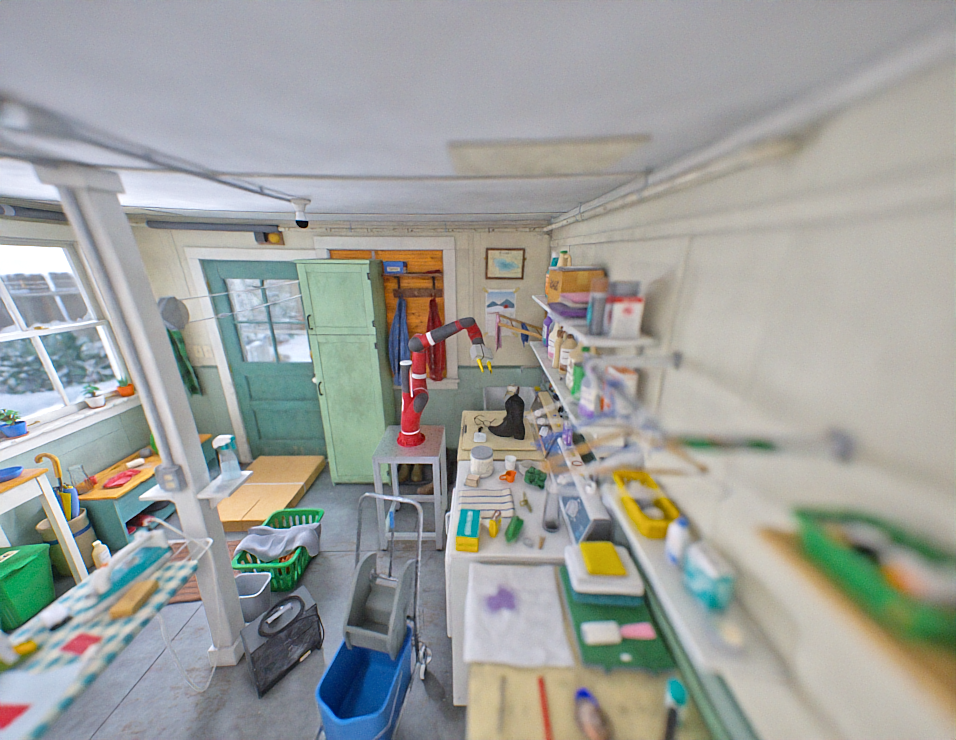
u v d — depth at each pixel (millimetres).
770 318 773
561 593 1342
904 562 512
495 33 447
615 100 644
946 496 523
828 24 488
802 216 698
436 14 415
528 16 420
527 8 407
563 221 2245
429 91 594
